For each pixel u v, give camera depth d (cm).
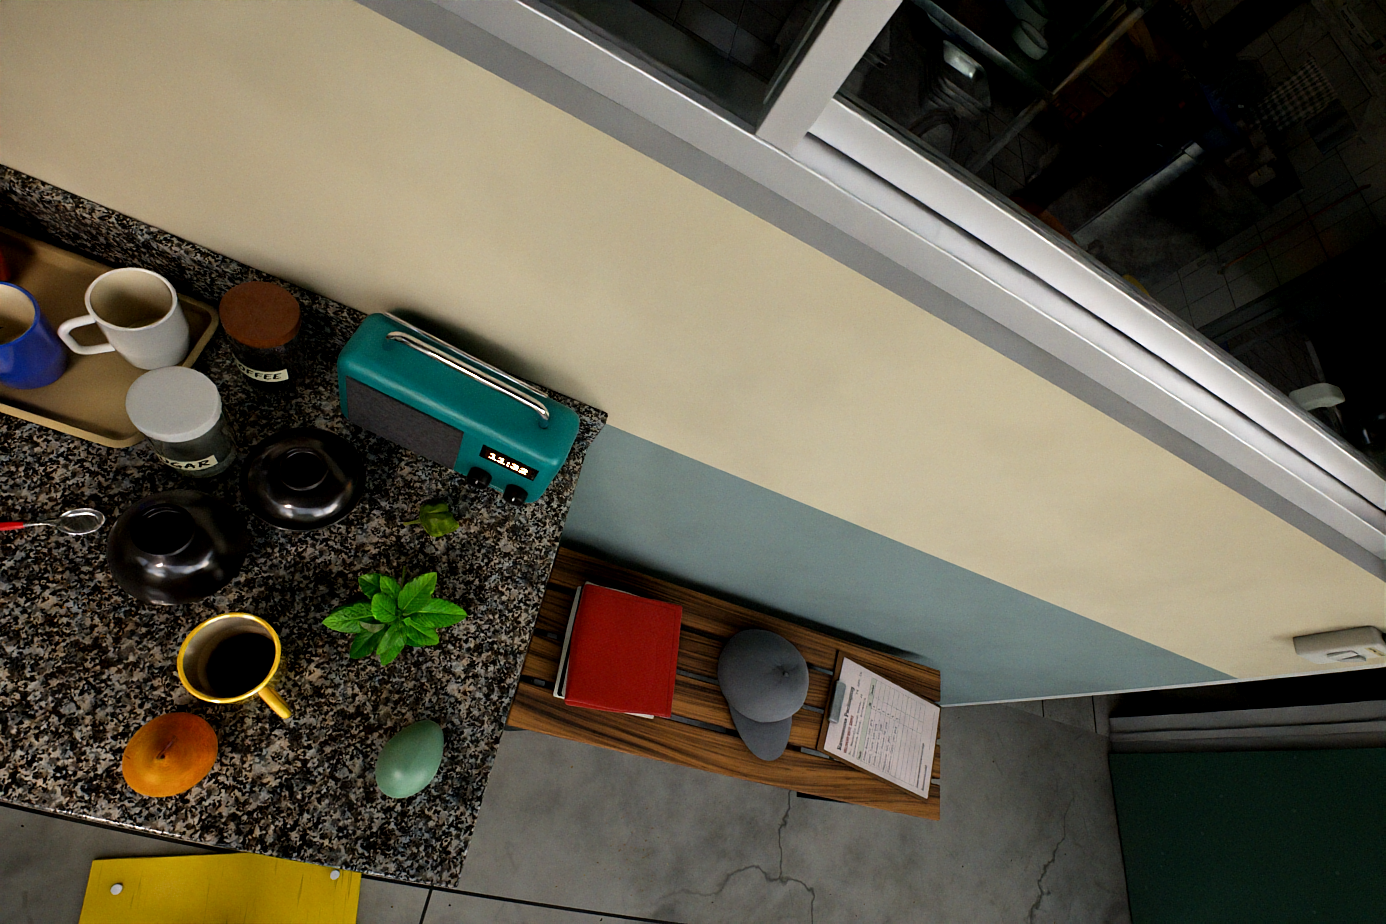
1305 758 176.4
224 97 49.9
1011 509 84.5
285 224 61.9
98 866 106.6
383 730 64.5
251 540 65.7
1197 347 64.2
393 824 61.8
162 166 57.8
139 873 108.8
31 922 100.7
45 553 57.5
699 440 83.8
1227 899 182.9
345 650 65.8
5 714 52.1
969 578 107.3
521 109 46.6
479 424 65.8
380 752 63.7
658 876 148.4
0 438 59.1
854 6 40.2
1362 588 85.5
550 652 113.9
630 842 148.7
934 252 55.6
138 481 63.1
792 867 163.2
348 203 58.0
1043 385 62.1
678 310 62.7
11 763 51.1
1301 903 166.8
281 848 57.2
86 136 56.0
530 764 145.9
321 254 65.0
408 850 61.5
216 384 69.8
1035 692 166.2
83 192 62.9
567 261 59.6
